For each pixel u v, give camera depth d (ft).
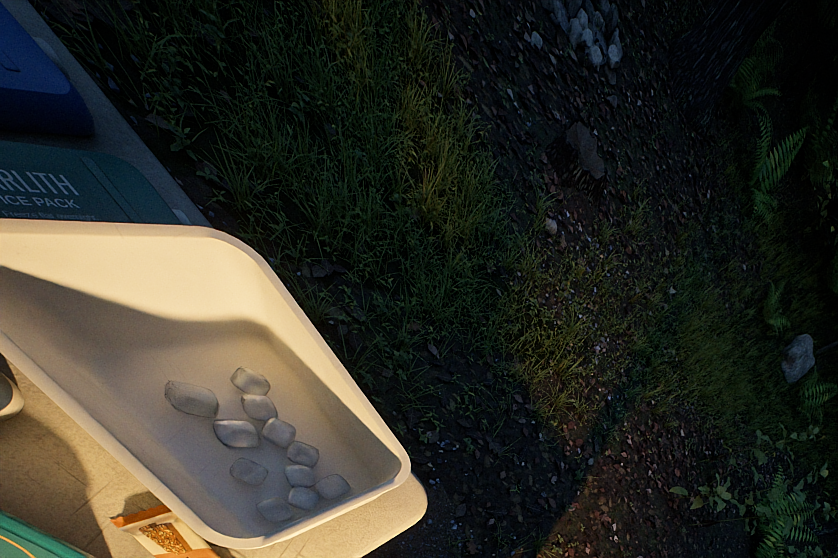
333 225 3.203
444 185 4.074
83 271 0.664
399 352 3.410
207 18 2.787
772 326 11.156
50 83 0.746
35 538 0.661
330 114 3.405
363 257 3.359
